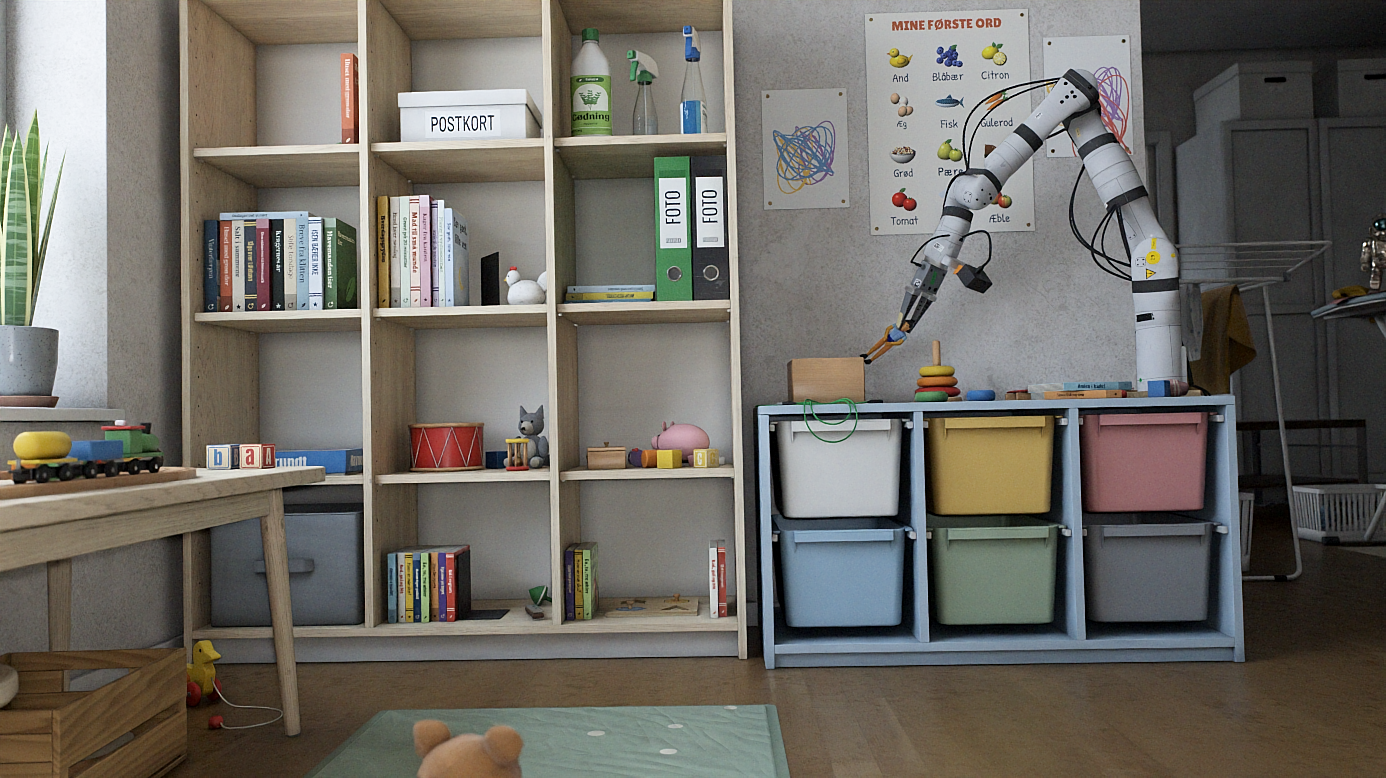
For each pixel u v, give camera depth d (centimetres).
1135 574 216.2
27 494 107.8
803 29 264.8
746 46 265.1
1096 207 261.3
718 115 262.4
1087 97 236.0
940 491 218.5
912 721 175.8
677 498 259.8
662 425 239.9
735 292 226.3
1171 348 226.9
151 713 152.8
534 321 248.8
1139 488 217.0
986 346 261.1
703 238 231.6
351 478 229.6
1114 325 260.3
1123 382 216.8
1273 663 210.4
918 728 171.8
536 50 264.2
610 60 263.6
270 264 236.4
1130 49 262.2
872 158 263.0
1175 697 187.1
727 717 178.4
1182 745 160.2
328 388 263.3
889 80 263.5
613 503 260.3
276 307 236.5
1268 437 558.9
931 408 215.3
